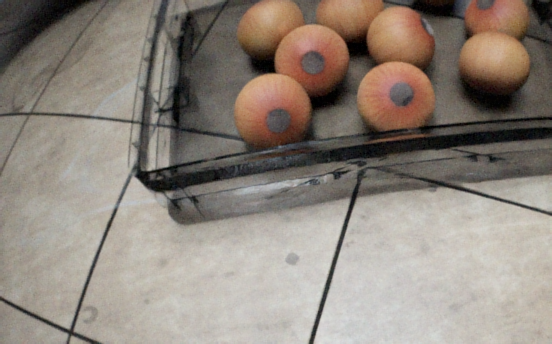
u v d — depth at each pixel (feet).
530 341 1.657
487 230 1.771
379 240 1.754
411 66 1.641
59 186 1.817
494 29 1.774
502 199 1.816
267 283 1.704
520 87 1.774
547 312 1.687
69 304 1.671
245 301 1.685
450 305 1.690
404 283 1.710
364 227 1.767
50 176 1.832
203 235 1.753
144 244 1.742
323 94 1.806
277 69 1.728
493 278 1.719
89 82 1.983
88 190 1.809
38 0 2.394
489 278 1.719
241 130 1.651
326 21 1.786
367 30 1.821
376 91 1.616
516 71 1.672
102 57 2.030
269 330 1.658
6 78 2.083
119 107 1.928
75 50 2.066
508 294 1.704
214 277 1.708
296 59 1.661
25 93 2.002
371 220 1.775
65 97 1.964
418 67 1.794
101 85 1.973
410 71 1.618
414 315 1.679
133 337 1.642
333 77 1.738
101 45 2.059
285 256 1.732
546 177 1.839
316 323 1.676
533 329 1.669
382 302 1.690
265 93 1.573
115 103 1.936
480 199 1.806
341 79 1.783
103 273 1.708
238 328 1.658
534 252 1.750
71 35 2.114
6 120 1.955
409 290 1.703
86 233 1.754
